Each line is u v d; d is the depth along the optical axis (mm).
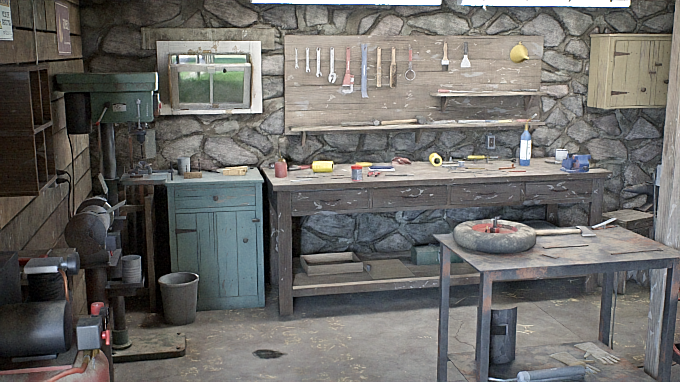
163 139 5134
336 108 5304
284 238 4715
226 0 5033
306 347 4297
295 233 5459
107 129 3936
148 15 4943
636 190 5461
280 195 4655
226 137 5215
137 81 3860
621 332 4514
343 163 5433
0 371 1971
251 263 4900
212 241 4816
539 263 3072
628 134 5876
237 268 4886
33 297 2213
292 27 5163
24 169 2338
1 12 2775
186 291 4594
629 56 5439
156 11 4951
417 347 4294
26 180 2346
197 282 4688
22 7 3154
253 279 4924
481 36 5425
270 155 5325
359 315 4811
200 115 5144
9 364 2012
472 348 4278
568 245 3333
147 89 3880
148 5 4933
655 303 3511
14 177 2337
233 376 3918
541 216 5844
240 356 4173
